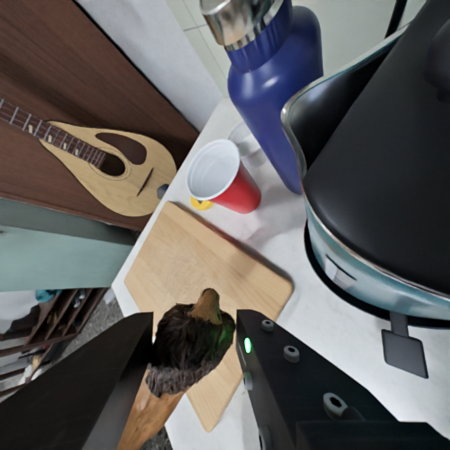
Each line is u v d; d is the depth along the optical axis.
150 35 0.444
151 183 0.688
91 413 0.054
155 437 1.339
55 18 0.499
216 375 0.280
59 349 2.422
